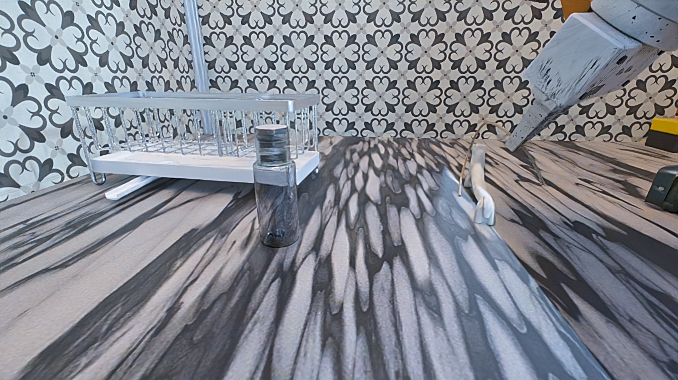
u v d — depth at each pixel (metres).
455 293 0.213
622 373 0.157
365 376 0.155
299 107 0.346
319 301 0.205
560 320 0.190
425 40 0.659
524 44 0.642
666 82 0.637
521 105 0.681
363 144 0.660
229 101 0.335
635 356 0.167
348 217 0.325
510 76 0.664
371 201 0.366
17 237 0.286
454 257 0.254
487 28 0.639
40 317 0.193
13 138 0.371
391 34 0.663
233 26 0.693
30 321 0.190
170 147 0.420
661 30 0.201
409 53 0.671
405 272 0.235
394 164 0.515
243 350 0.169
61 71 0.423
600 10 0.218
